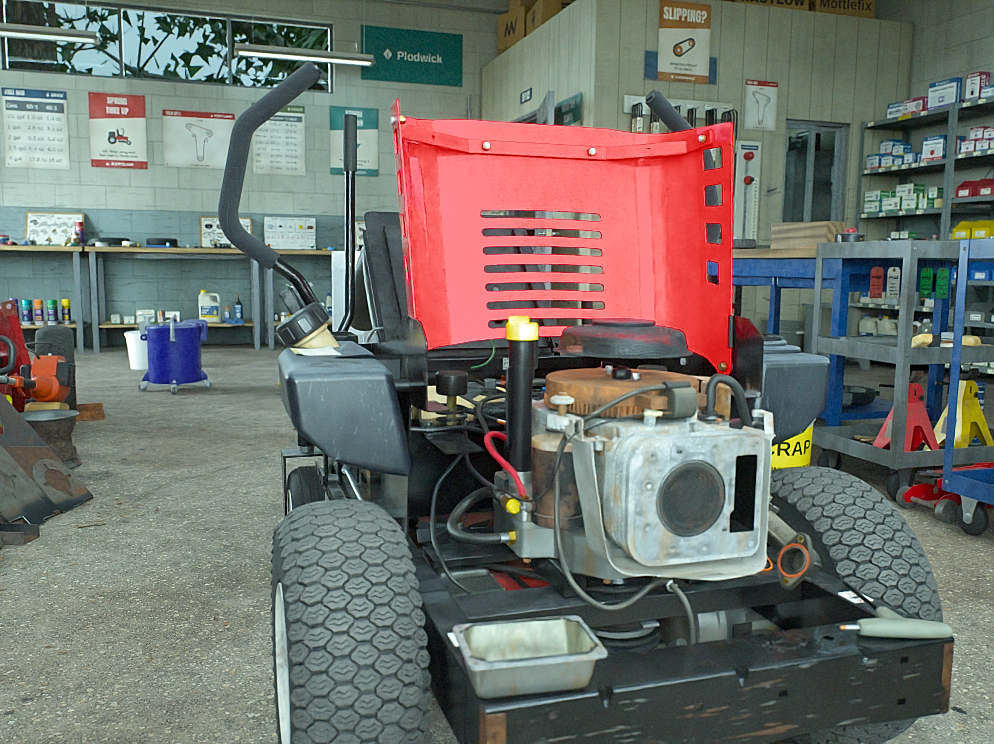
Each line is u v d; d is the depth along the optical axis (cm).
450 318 142.5
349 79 816.4
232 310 808.5
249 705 150.5
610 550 111.4
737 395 114.6
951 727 145.9
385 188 838.9
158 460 334.4
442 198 143.9
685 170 152.9
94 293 714.7
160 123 770.8
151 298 785.6
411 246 138.1
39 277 755.5
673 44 621.4
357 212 833.3
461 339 142.7
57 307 726.4
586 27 617.1
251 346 789.1
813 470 140.7
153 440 371.5
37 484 262.9
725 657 98.0
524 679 87.5
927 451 285.0
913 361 278.8
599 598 115.4
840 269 333.7
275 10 789.2
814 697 98.7
